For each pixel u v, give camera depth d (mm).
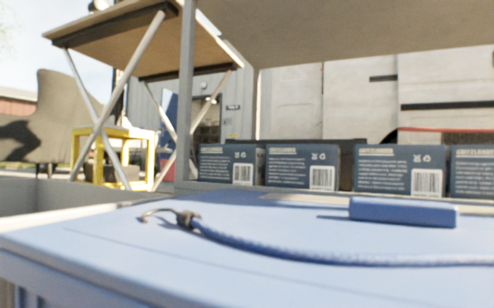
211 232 174
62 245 148
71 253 136
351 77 2096
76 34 865
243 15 741
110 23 790
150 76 1341
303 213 280
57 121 1934
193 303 99
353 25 764
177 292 104
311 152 542
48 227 184
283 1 666
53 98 1871
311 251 137
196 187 614
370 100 2032
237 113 6086
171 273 119
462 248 162
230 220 235
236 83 6144
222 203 333
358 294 103
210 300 98
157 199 438
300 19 749
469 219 259
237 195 421
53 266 137
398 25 745
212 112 11420
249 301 97
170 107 6010
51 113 1883
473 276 118
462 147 430
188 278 115
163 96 5771
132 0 710
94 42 961
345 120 2111
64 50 943
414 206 225
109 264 125
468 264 129
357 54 967
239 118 6060
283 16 738
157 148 3661
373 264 129
